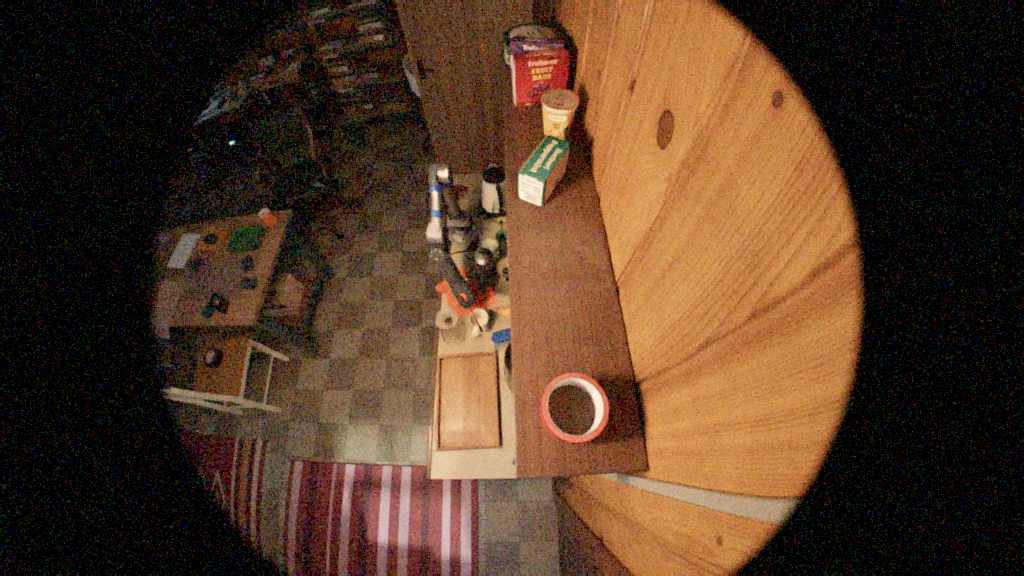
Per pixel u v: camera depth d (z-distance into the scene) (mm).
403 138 3303
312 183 2345
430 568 1651
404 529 1749
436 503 1812
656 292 444
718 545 277
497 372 1264
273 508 1795
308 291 2274
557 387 530
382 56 3080
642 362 502
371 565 1656
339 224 2807
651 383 471
